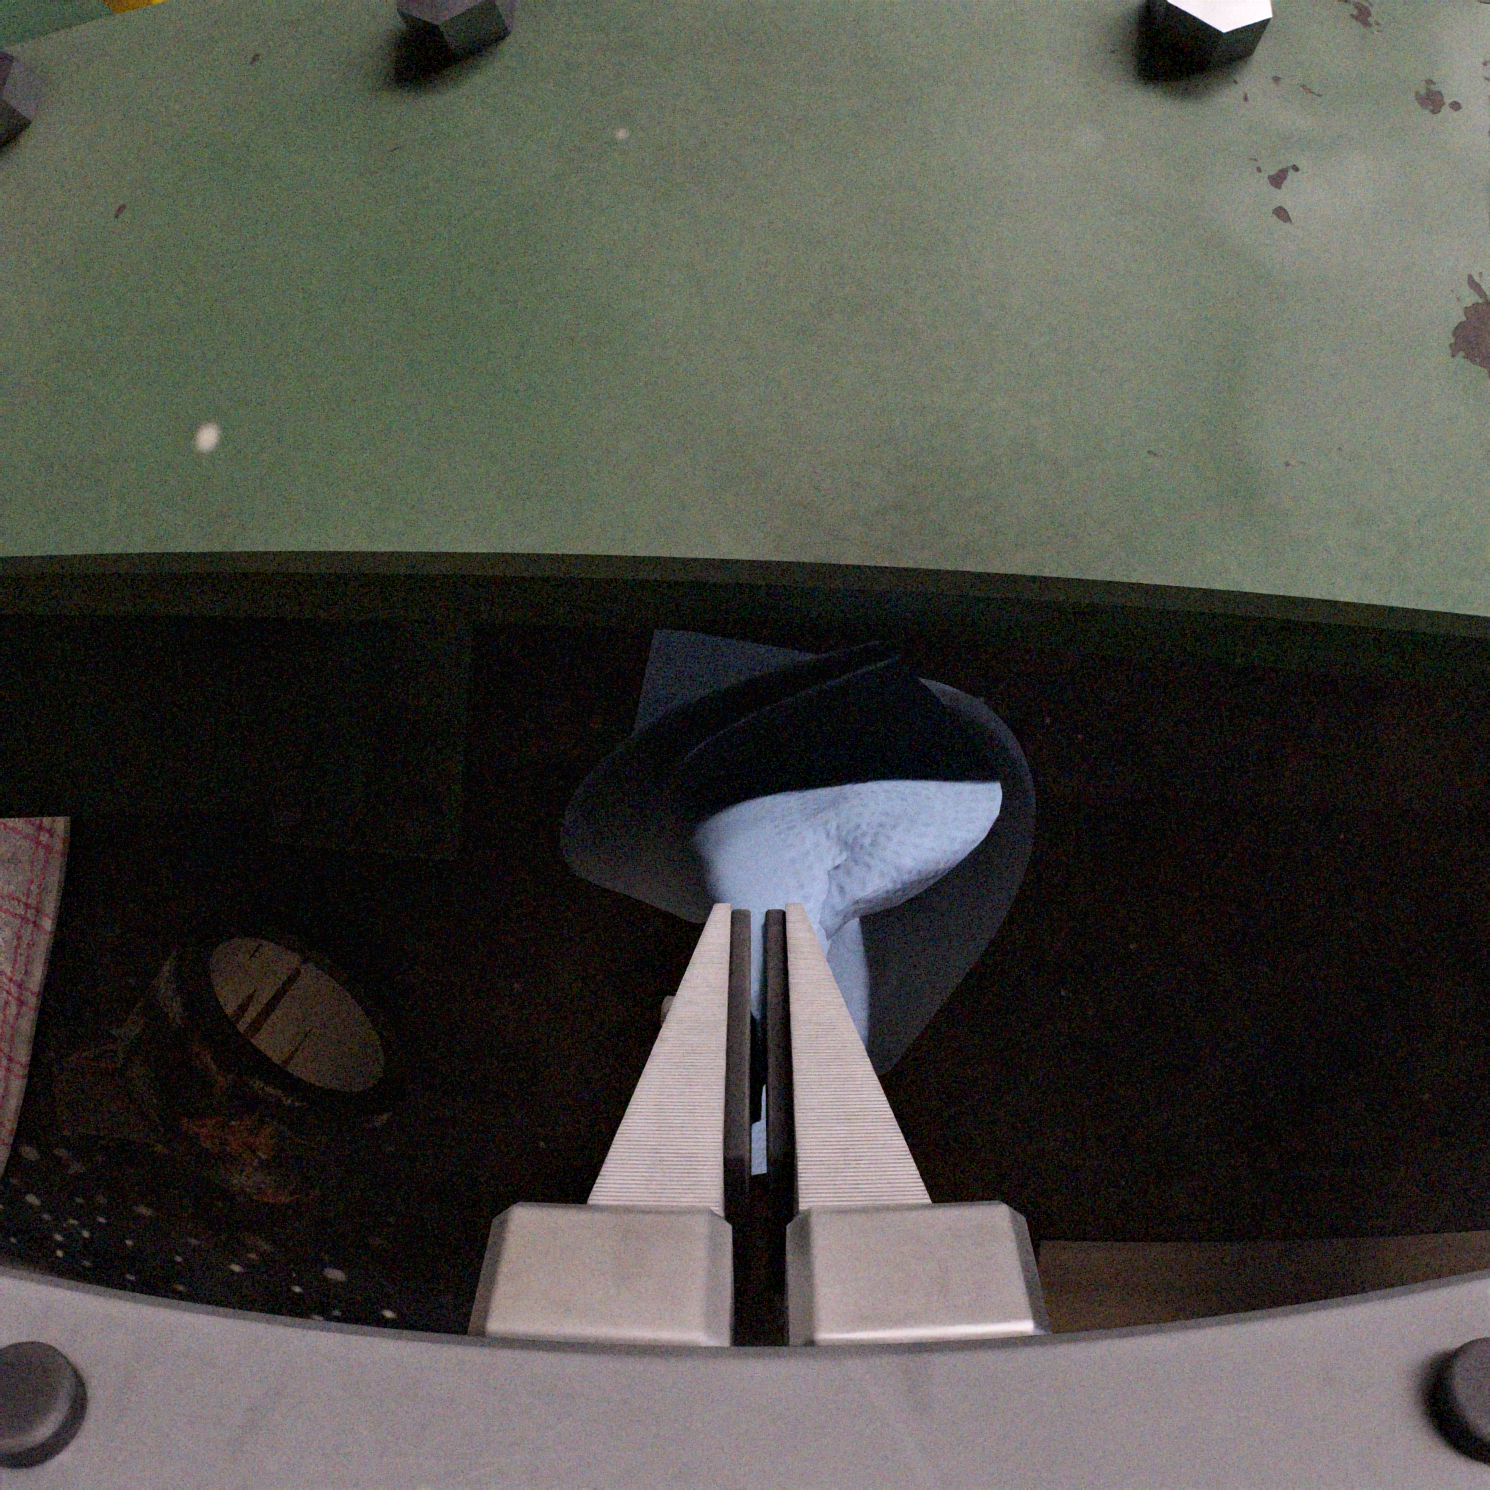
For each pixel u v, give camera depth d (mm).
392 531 105
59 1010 432
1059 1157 390
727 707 286
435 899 418
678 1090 78
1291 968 383
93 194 111
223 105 110
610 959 410
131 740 251
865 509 100
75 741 228
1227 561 96
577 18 105
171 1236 428
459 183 106
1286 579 96
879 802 116
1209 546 97
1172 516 97
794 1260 60
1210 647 120
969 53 100
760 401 102
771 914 103
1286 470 96
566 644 416
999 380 99
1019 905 395
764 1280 400
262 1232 423
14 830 433
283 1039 409
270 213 108
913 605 109
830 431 101
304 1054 409
